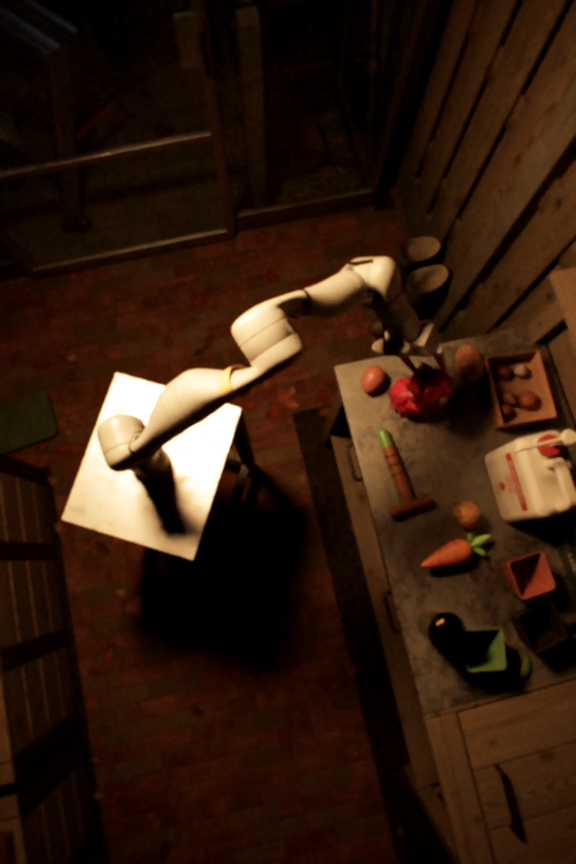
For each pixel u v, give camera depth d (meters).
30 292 2.546
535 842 1.257
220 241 2.619
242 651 2.195
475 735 1.312
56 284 2.557
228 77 2.841
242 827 2.046
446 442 1.479
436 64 1.964
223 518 2.317
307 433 2.405
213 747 2.111
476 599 1.386
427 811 1.731
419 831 2.048
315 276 2.579
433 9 1.885
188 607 2.233
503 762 1.303
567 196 1.421
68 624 2.213
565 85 1.324
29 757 1.681
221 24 2.925
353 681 2.172
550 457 1.251
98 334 2.502
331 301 0.975
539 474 1.242
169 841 2.032
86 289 2.552
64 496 2.331
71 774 1.951
